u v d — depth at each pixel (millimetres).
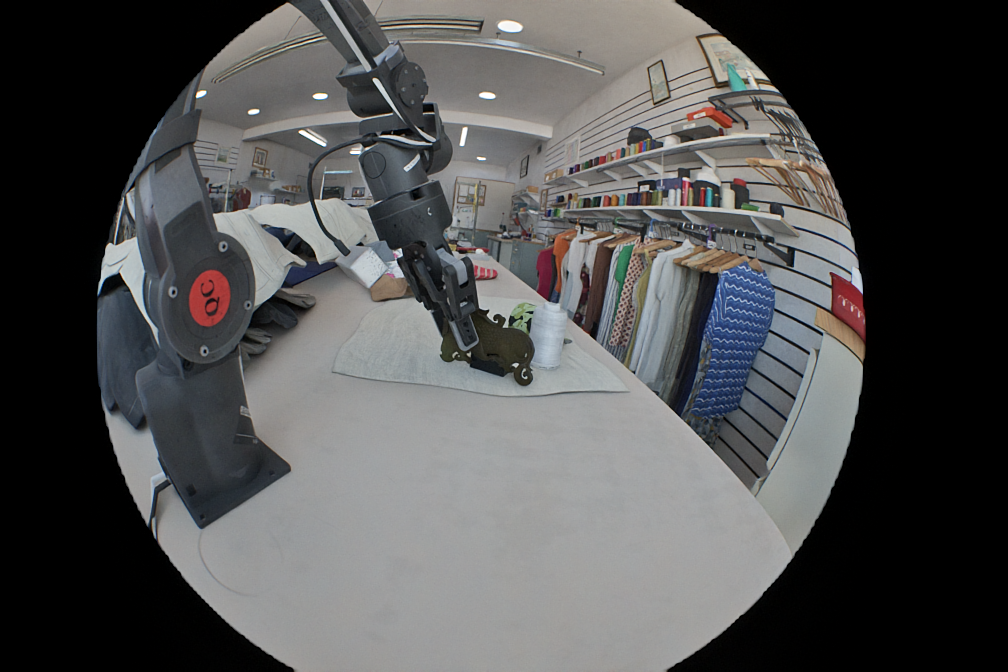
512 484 206
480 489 199
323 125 3964
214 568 77
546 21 1479
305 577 106
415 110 247
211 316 112
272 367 310
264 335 351
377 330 464
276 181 5586
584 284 2278
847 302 141
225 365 134
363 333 445
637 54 1604
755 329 961
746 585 79
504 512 180
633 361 1450
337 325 468
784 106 359
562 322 387
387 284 680
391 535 151
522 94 3210
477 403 308
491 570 136
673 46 1189
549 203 4474
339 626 84
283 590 91
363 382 316
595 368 419
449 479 205
